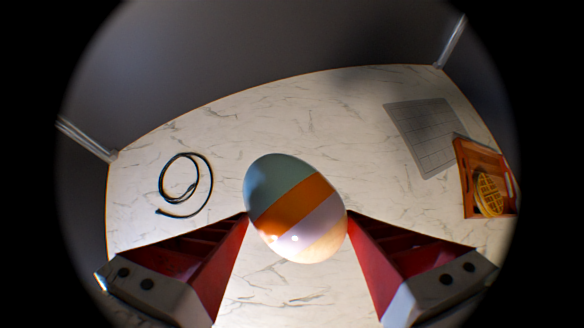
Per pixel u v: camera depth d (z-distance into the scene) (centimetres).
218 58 45.3
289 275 37.0
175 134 55.5
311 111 54.8
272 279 36.7
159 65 37.4
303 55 54.4
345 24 44.5
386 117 52.8
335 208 7.6
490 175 39.3
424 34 48.1
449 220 37.3
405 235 5.7
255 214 8.0
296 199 7.3
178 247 6.1
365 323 29.5
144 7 19.9
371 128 51.2
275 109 55.9
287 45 49.0
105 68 26.2
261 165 8.5
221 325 31.2
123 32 21.9
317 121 53.1
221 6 30.1
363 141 49.5
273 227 7.4
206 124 55.8
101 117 37.8
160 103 49.6
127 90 37.4
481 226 33.7
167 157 51.9
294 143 50.5
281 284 36.1
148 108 48.4
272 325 31.5
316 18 41.2
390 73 62.9
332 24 44.1
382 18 42.1
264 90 60.0
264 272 37.5
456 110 54.4
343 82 60.0
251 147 50.8
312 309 33.0
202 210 44.3
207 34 36.4
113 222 43.0
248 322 31.9
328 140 50.3
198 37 36.0
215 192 46.1
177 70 42.4
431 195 41.3
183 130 55.8
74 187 30.5
